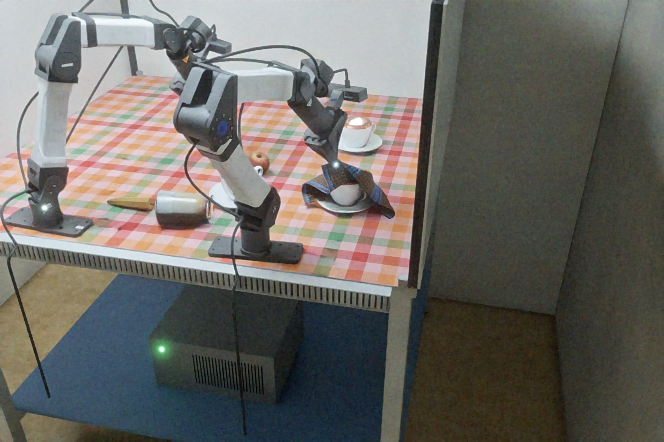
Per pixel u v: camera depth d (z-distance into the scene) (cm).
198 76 112.6
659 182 145.3
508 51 215.9
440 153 151.3
